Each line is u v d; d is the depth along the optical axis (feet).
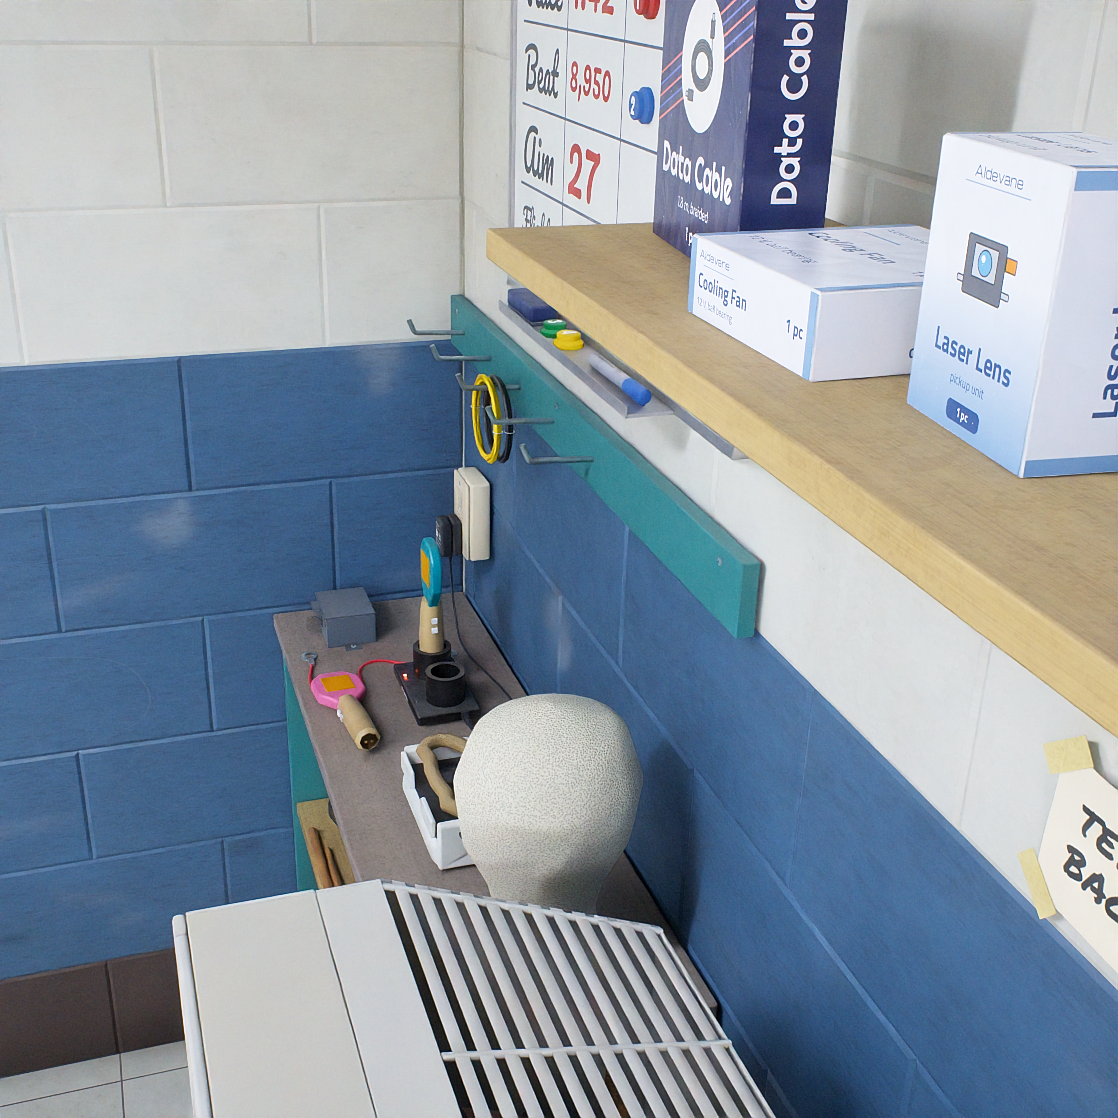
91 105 5.637
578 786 4.033
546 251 2.757
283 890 7.497
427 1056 2.909
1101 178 1.499
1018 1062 2.864
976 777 2.896
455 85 6.070
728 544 3.820
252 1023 2.978
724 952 4.309
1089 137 1.738
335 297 6.277
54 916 7.105
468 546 6.389
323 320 6.308
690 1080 3.027
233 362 6.247
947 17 2.706
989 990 2.937
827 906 3.608
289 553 6.710
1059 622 1.289
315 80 5.875
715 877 4.314
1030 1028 2.811
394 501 6.779
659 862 4.782
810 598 3.512
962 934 3.013
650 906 4.782
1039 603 1.326
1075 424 1.623
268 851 7.365
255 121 5.864
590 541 5.109
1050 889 2.656
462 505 6.362
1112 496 1.593
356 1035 2.959
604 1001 3.211
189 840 7.182
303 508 6.640
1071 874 2.589
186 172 5.857
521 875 4.137
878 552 1.571
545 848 4.072
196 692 6.852
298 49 5.805
